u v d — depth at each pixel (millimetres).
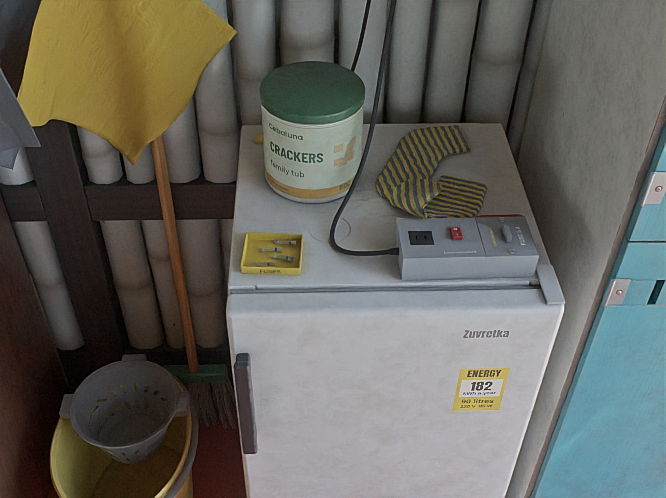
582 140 1165
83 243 1630
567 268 1239
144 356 1710
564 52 1239
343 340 1106
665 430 1332
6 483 1528
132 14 1203
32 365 1683
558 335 1288
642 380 1234
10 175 1516
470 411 1234
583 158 1162
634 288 1090
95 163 1499
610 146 1060
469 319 1086
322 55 1371
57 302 1758
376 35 1350
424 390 1193
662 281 1090
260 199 1241
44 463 1752
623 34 1012
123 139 1401
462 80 1419
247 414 1157
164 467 1831
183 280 1621
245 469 1326
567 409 1280
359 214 1218
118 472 1819
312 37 1342
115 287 1743
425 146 1336
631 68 989
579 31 1171
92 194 1545
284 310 1068
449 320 1086
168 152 1494
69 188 1531
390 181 1266
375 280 1112
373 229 1192
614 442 1351
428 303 1081
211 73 1380
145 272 1720
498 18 1334
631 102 991
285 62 1389
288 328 1085
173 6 1213
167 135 1467
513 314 1083
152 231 1625
